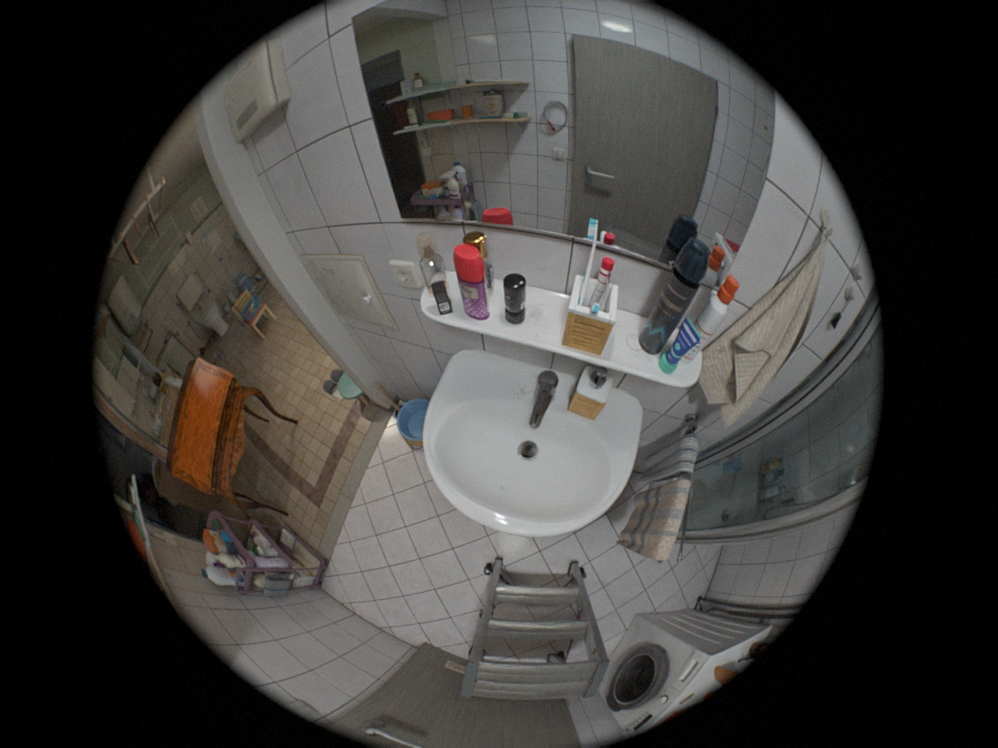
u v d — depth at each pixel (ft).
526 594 2.790
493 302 1.734
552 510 2.121
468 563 3.854
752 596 1.150
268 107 0.583
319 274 2.531
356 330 3.473
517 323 1.609
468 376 2.668
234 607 0.960
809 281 0.506
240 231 1.659
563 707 1.110
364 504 4.494
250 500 4.007
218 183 1.029
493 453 2.654
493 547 3.993
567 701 1.322
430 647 2.730
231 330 7.934
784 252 0.617
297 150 1.142
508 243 1.542
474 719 0.819
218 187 1.077
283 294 2.554
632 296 1.493
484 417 2.667
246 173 1.214
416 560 3.903
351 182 1.400
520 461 2.617
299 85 0.591
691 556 3.171
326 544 3.988
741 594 1.478
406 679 1.506
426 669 1.955
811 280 0.494
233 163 0.986
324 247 2.121
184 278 5.523
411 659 2.120
